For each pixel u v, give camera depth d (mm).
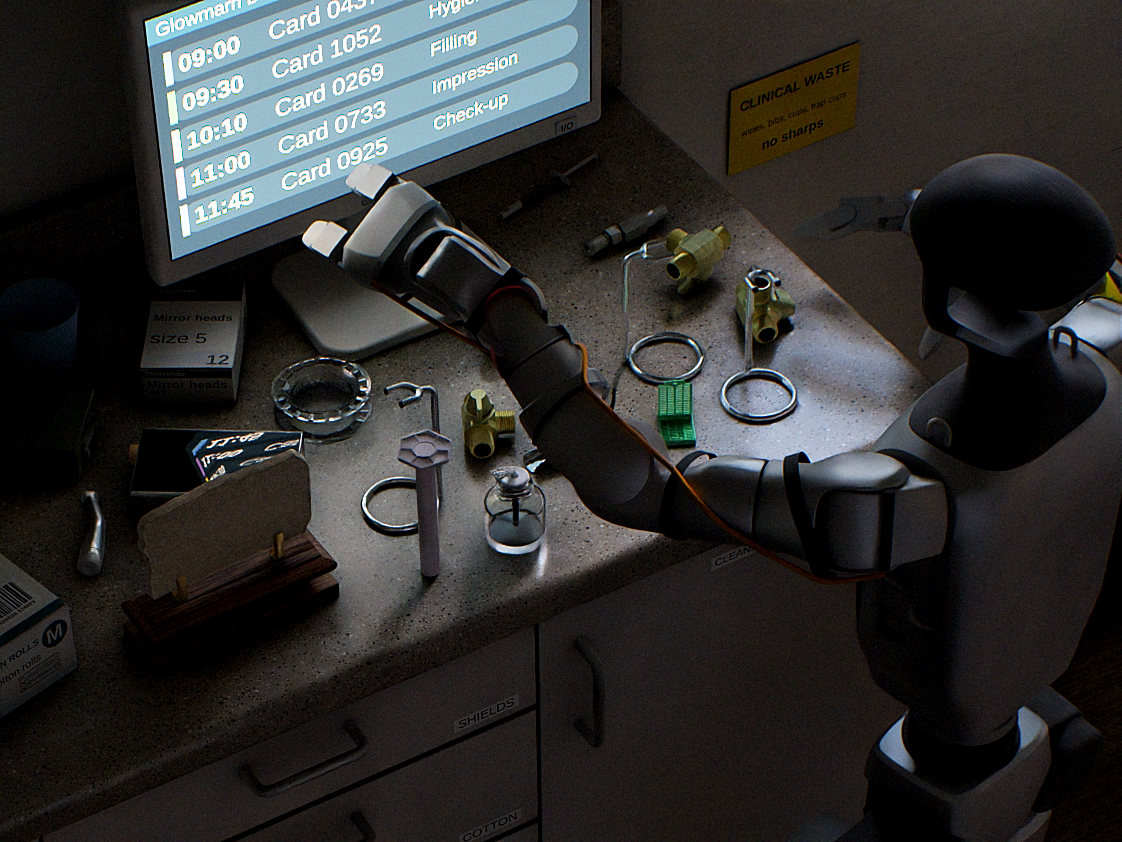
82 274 2978
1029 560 2510
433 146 2885
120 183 2947
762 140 3317
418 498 2654
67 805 2578
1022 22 3397
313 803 2760
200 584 2662
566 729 2856
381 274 2568
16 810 2564
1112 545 4002
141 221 2808
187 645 2657
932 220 2373
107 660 2668
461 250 2501
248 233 2846
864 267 3519
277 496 2631
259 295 2972
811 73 3291
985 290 2360
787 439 2800
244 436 2799
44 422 2816
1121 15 3463
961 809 2716
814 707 3012
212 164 2778
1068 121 3528
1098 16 3447
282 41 2731
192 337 2876
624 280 2811
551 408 2485
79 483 2815
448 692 2748
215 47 2702
